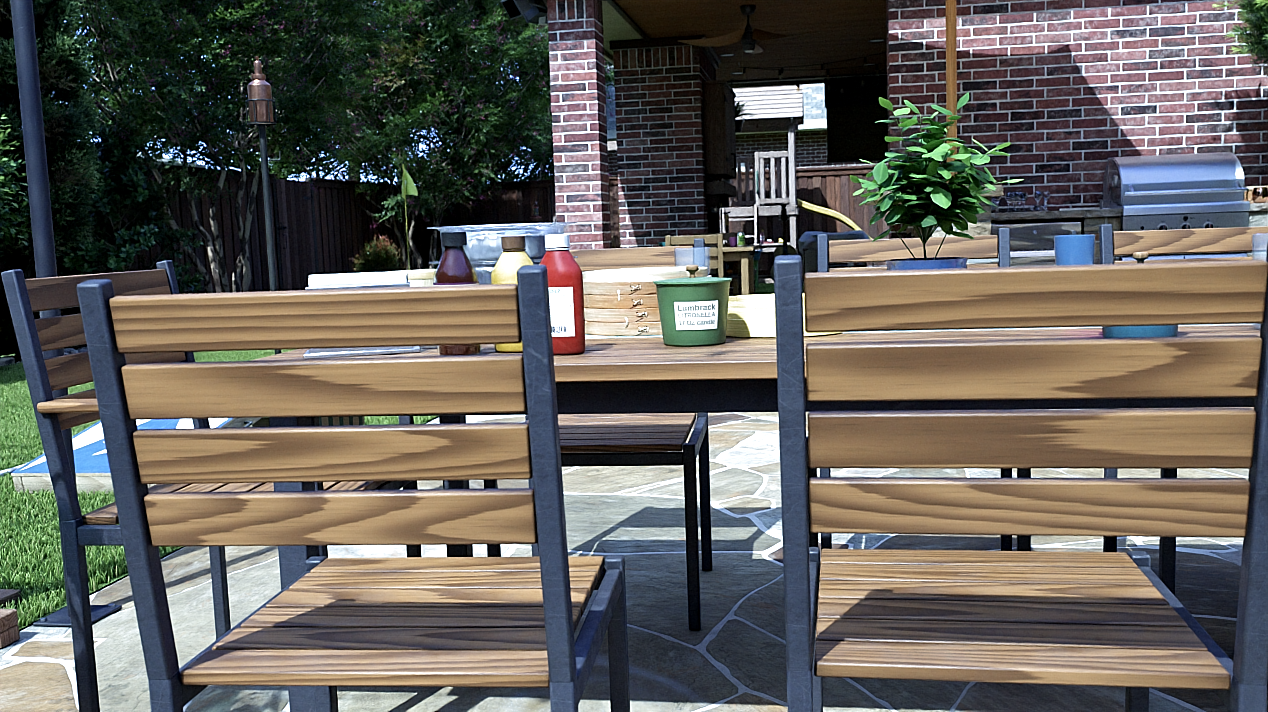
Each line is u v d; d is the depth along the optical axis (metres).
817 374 1.216
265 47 11.928
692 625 2.715
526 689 2.406
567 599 1.271
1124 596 1.507
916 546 3.350
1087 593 1.524
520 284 1.178
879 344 1.199
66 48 9.289
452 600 1.591
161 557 3.598
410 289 1.200
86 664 2.177
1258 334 1.779
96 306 1.230
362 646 1.425
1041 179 8.422
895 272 1.177
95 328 1.237
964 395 1.196
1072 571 1.620
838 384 1.215
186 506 1.291
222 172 12.589
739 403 1.766
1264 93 8.123
